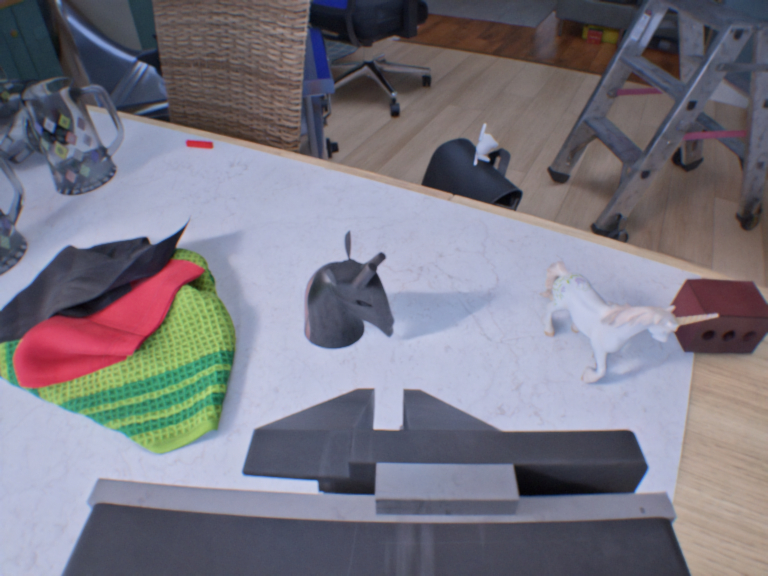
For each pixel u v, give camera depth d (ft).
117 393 1.358
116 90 5.107
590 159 7.035
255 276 1.770
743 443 1.226
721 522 1.079
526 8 13.276
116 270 1.661
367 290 1.347
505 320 1.581
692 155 6.560
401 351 1.504
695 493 1.139
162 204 2.138
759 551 1.017
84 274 1.639
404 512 0.252
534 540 0.239
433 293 1.681
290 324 1.597
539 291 1.672
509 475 0.255
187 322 1.505
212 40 3.363
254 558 0.231
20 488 1.183
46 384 1.347
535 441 0.272
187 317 1.510
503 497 0.244
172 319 1.511
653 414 1.307
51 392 1.350
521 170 6.835
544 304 1.627
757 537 1.041
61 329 1.405
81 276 1.631
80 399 1.332
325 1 7.265
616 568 0.224
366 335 1.555
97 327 1.488
